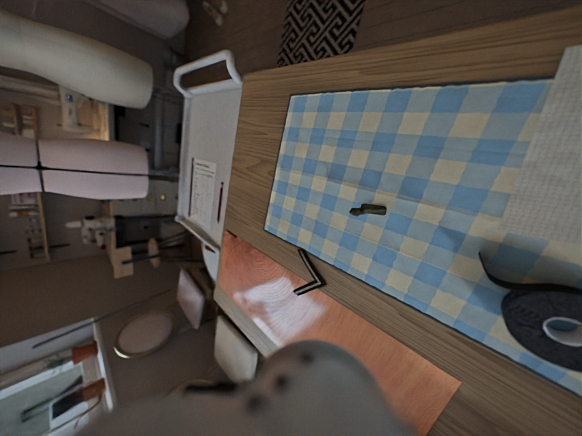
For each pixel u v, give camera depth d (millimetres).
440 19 845
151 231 2883
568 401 210
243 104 524
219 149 711
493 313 242
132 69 826
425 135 273
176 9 1754
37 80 1768
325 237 389
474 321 254
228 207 608
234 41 1758
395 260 310
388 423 59
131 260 1893
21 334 1466
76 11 1784
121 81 819
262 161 492
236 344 1206
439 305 277
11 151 735
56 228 2182
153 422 58
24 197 1840
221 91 675
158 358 1479
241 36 1692
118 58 791
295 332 461
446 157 260
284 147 441
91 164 873
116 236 2228
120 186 965
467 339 260
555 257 208
